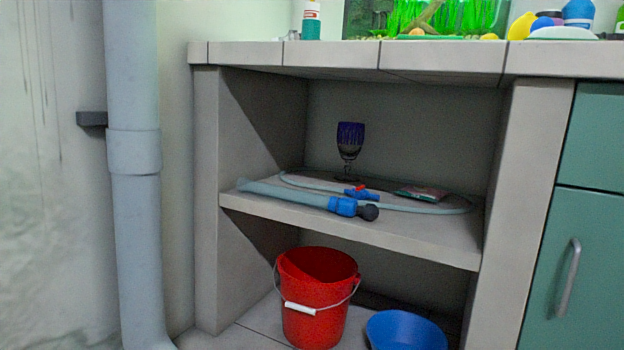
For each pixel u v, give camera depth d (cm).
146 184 66.9
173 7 78.2
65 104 61.4
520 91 54.7
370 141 116.7
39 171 59.4
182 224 91.4
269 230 113.4
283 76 106.2
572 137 53.1
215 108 83.2
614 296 53.8
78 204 66.3
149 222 68.9
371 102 114.4
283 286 93.4
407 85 108.4
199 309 97.7
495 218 59.3
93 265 70.9
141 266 69.7
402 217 78.9
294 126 117.2
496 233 59.6
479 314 63.1
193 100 88.0
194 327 100.2
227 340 95.9
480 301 62.7
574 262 52.5
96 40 64.4
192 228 94.9
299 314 91.1
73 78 61.9
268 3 109.1
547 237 56.8
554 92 52.7
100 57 65.6
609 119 50.6
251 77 92.4
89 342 72.7
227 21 94.3
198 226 92.4
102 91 67.0
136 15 59.9
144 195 67.2
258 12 105.4
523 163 56.1
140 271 69.8
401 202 90.5
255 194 88.7
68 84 61.3
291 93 112.1
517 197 57.3
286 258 102.7
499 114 98.2
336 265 106.3
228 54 76.5
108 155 65.1
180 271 93.4
